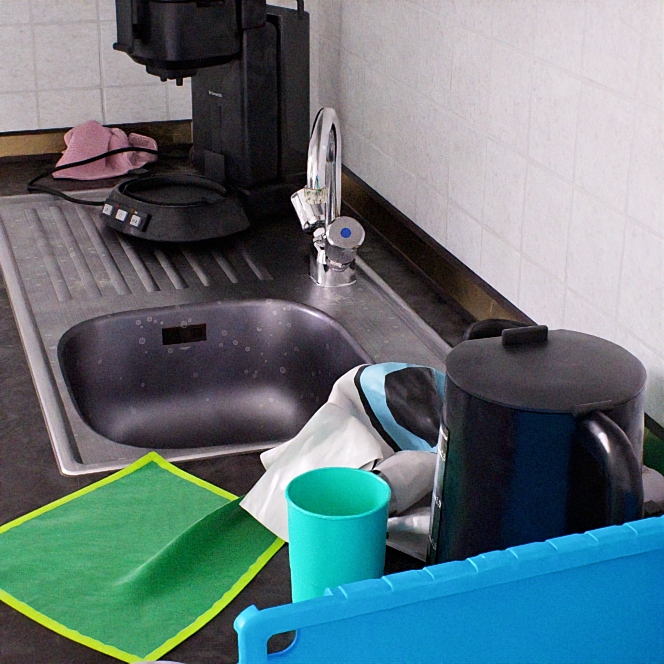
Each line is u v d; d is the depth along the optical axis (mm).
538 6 1349
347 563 970
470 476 908
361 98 1885
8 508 1160
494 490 898
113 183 2049
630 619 789
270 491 1115
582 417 867
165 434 1614
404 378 1152
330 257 1613
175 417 1627
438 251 1651
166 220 1774
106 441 1281
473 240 1569
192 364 1626
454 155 1594
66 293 1627
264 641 690
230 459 1242
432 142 1655
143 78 2193
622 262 1248
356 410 1177
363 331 1530
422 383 1150
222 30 1749
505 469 889
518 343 950
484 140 1508
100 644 980
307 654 715
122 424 1604
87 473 1214
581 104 1287
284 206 1898
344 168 1972
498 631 756
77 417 1327
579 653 782
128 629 997
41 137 2168
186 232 1771
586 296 1321
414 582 714
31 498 1175
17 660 965
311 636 712
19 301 1590
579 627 777
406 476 1070
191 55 1731
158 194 1878
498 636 757
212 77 1850
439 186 1649
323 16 2007
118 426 1600
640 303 1224
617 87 1221
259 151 1846
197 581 1055
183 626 1001
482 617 750
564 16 1300
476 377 902
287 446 1114
